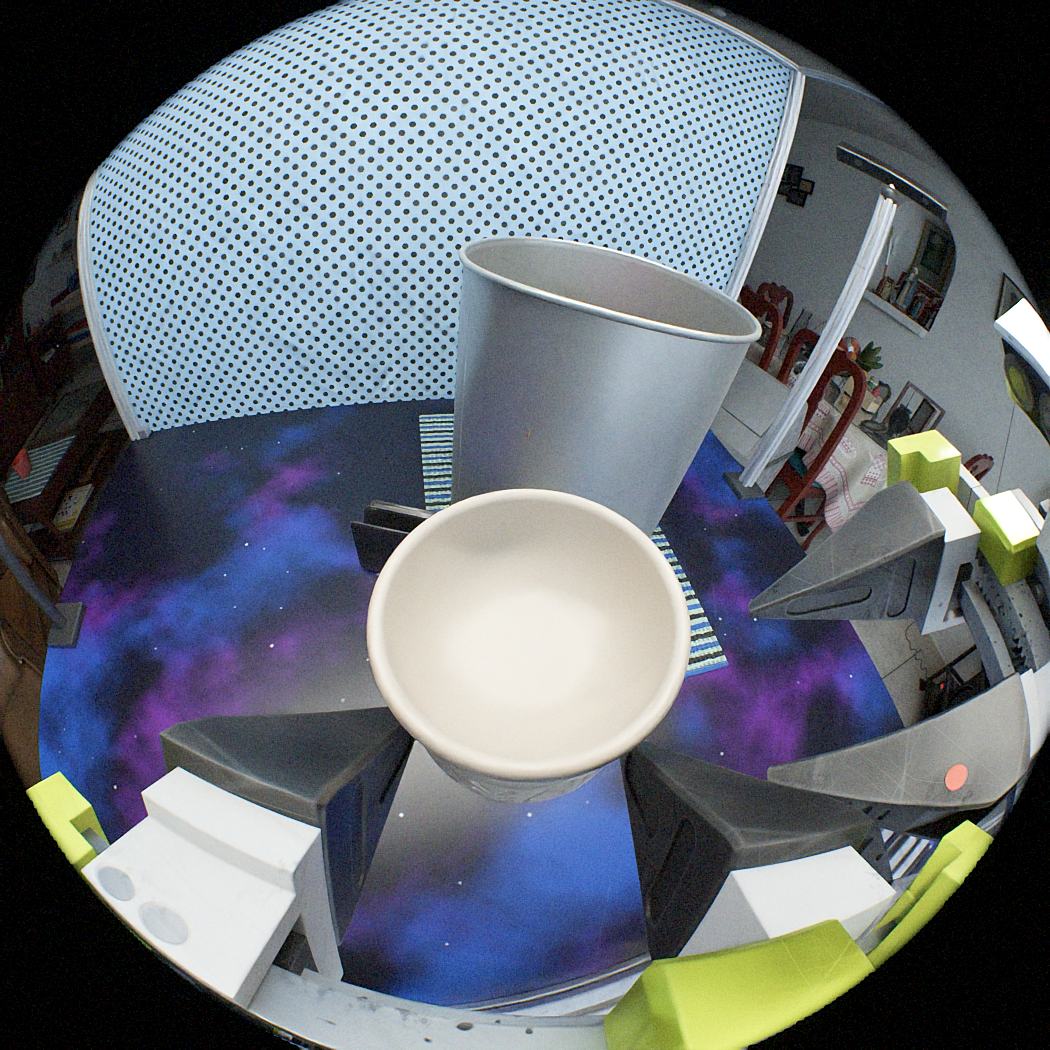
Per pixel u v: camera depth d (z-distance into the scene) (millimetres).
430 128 347
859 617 94
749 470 617
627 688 79
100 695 264
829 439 1245
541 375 258
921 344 1348
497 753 66
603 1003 167
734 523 580
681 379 247
